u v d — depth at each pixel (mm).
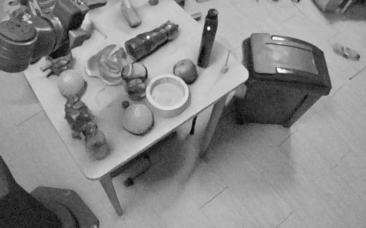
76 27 582
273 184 1658
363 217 1582
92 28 1142
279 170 1700
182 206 1568
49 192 1491
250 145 1761
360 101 1979
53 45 531
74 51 1085
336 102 1955
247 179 1663
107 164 898
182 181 1632
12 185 742
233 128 1805
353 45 2237
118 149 923
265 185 1653
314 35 2235
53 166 1608
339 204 1619
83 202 1487
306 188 1657
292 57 1440
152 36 1057
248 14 2270
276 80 1420
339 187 1669
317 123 1865
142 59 1088
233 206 1586
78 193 1552
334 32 2280
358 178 1703
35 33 479
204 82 1061
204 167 1679
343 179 1695
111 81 1006
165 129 967
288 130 1826
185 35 1156
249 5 2321
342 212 1596
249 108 1643
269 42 1466
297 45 1477
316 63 1471
